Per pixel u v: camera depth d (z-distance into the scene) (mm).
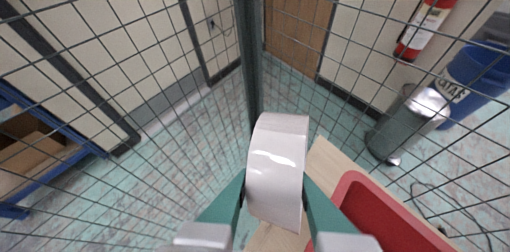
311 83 1954
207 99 1901
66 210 1275
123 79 1320
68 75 1039
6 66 852
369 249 71
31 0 851
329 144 456
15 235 1195
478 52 1288
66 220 1233
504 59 1201
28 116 1330
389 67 1287
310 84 1945
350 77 1580
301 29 1751
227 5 1690
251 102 780
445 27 966
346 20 1365
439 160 1328
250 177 120
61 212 1269
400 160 1284
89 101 1176
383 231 284
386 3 1118
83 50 1076
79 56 1074
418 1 1000
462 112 1301
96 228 1190
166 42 1444
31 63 248
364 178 279
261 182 117
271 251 326
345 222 86
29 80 930
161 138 1619
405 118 1054
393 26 1148
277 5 1846
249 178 121
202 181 1344
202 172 1389
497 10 1488
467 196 1167
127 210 1249
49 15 914
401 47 1058
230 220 90
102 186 1370
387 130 1198
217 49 1840
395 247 278
